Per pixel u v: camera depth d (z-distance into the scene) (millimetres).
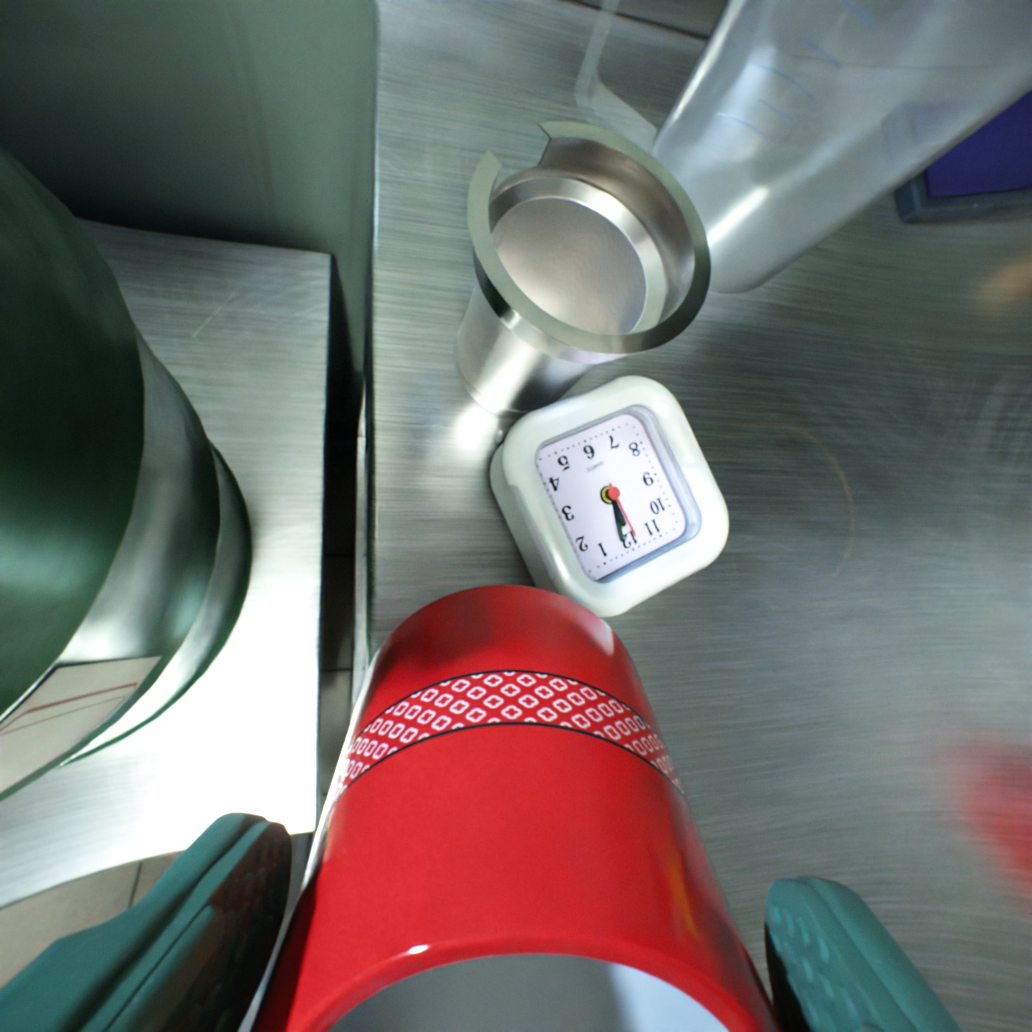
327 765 997
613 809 94
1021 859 284
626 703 127
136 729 420
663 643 259
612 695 126
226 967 88
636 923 76
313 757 460
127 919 77
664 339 183
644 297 212
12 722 192
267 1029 79
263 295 531
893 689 288
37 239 151
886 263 356
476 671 123
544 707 113
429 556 239
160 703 401
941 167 363
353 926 80
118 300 204
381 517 237
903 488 319
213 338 510
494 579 244
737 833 249
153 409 228
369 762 112
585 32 328
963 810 283
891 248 360
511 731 106
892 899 263
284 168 476
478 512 249
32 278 140
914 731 286
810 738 269
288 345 527
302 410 518
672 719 253
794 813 259
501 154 294
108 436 178
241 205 514
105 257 500
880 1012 75
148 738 432
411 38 294
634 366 288
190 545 290
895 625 297
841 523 302
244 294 526
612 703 123
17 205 148
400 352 255
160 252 514
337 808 108
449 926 74
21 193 156
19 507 139
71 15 386
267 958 101
